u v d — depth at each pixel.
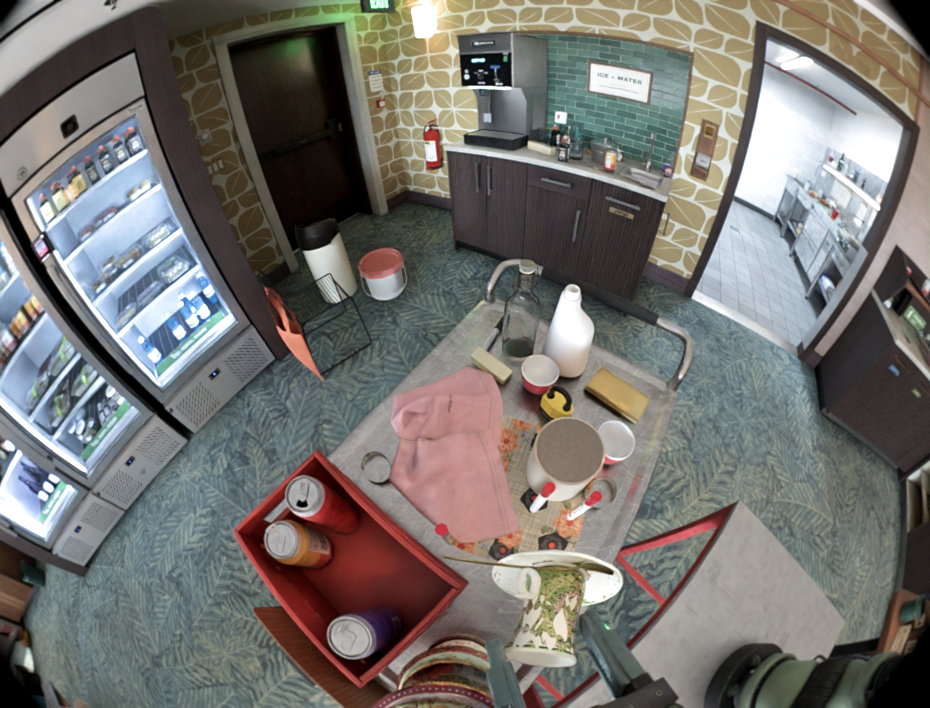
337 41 1.871
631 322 1.958
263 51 1.578
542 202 1.856
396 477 0.496
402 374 1.817
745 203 3.517
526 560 0.207
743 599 0.267
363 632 0.235
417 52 2.050
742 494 1.085
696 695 0.172
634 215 1.518
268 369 1.910
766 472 1.115
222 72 1.264
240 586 0.997
